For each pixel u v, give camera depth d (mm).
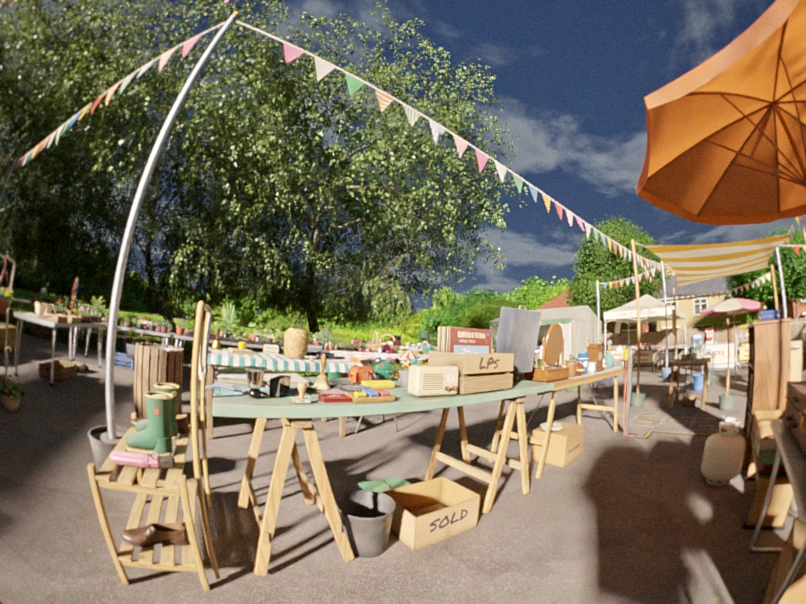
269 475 1619
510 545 1095
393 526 1203
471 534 1211
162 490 576
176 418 963
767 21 384
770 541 467
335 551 991
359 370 1538
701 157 1592
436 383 1302
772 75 774
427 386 1279
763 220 1740
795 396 533
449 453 2442
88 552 351
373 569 902
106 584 279
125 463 577
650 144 1274
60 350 2838
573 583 755
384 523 1031
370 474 1902
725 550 597
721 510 906
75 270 4514
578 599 654
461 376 1390
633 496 1383
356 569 888
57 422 1048
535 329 1896
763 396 1269
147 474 596
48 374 1617
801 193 1326
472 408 4366
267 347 2861
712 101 1121
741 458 1120
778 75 749
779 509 555
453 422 3525
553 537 1121
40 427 845
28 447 590
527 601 697
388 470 2004
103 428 1002
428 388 1280
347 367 2722
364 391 1145
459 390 1372
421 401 1192
